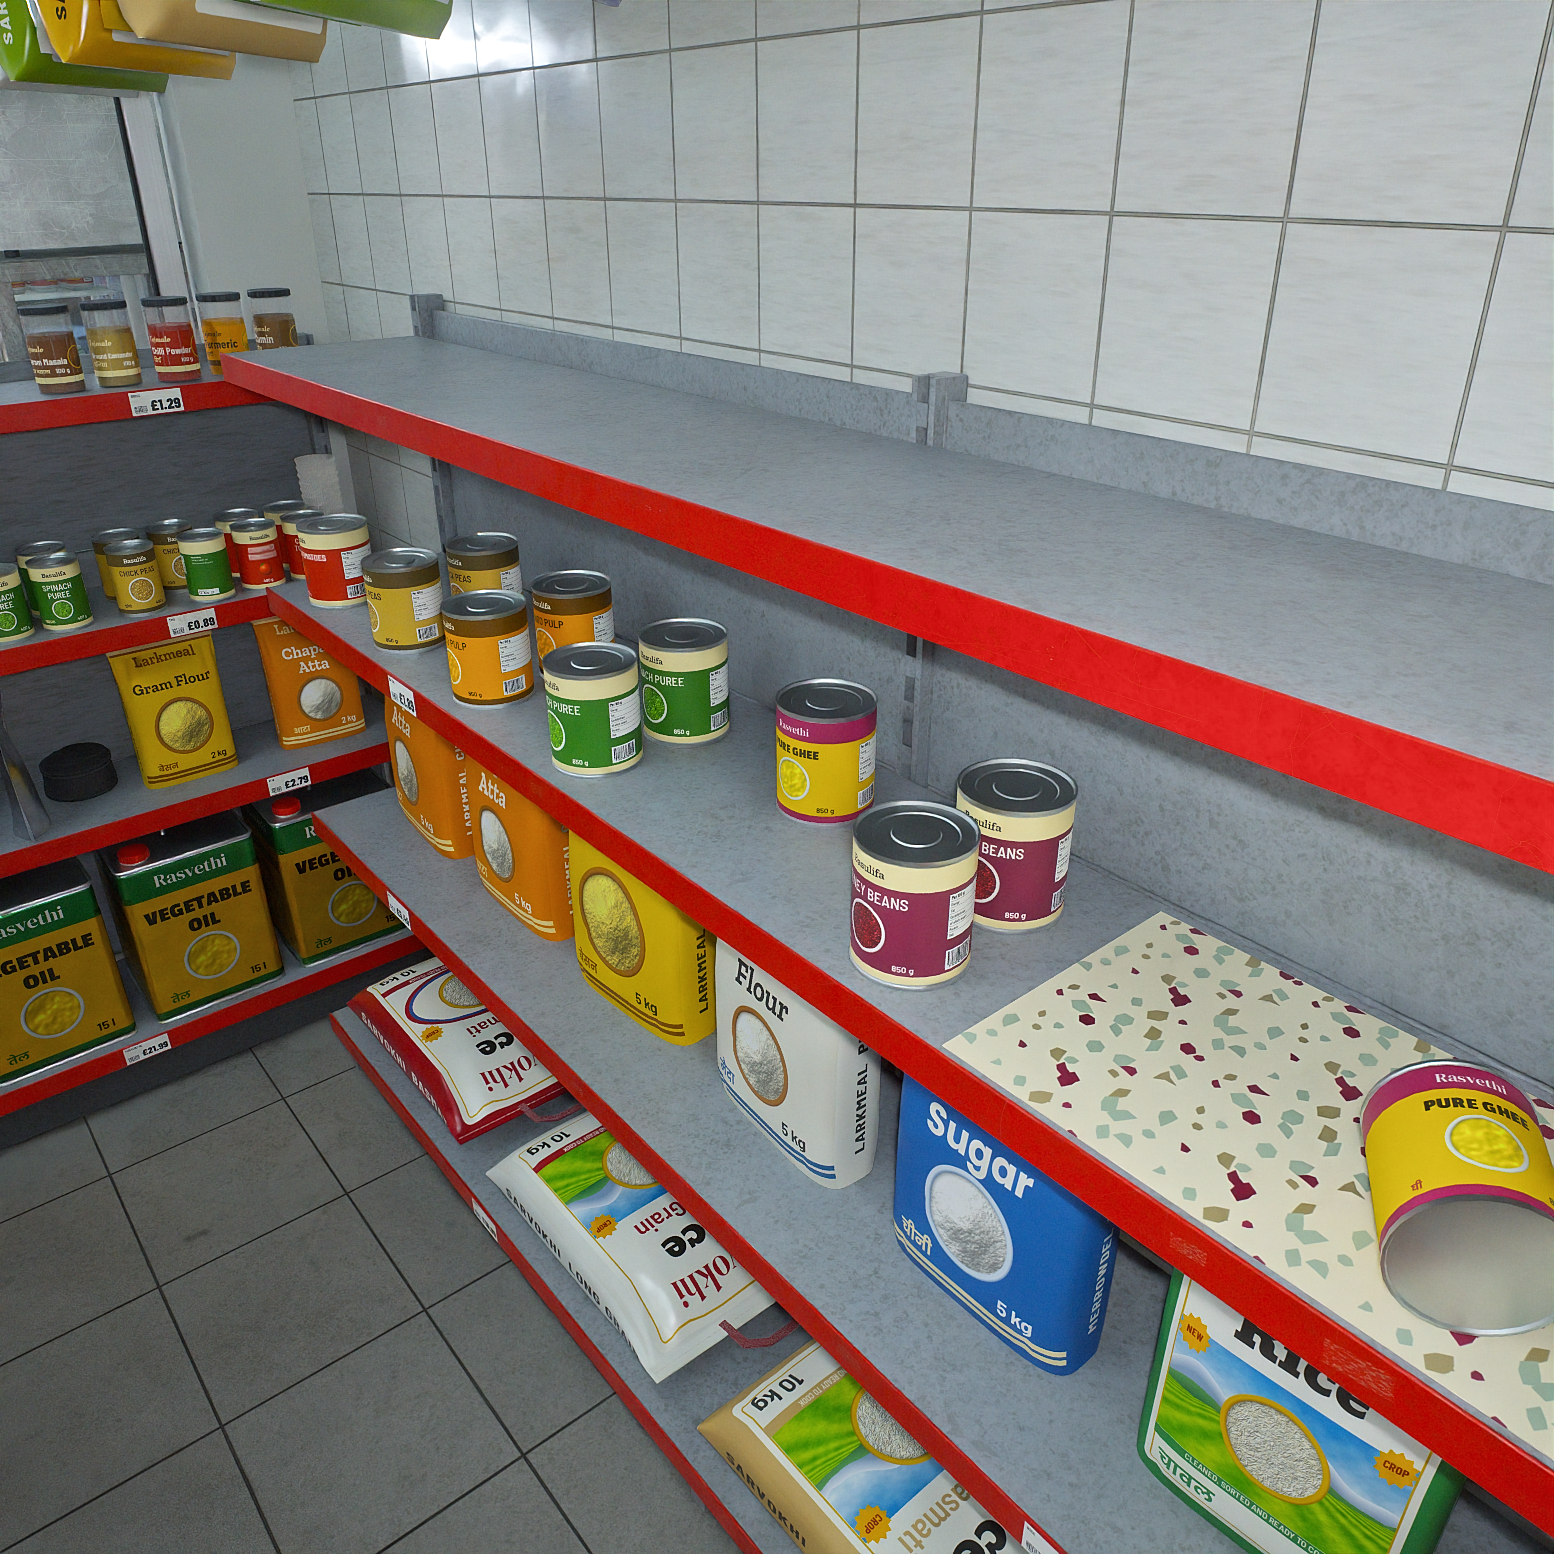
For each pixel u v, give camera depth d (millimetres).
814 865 1115
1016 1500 980
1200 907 1049
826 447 1104
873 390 1172
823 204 1186
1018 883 991
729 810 1211
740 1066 1340
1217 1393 900
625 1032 1521
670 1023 1479
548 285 1618
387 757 2298
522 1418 1634
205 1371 1695
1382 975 932
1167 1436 957
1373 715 562
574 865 1523
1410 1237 645
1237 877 1010
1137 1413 1049
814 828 1178
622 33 1346
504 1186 1751
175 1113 2166
